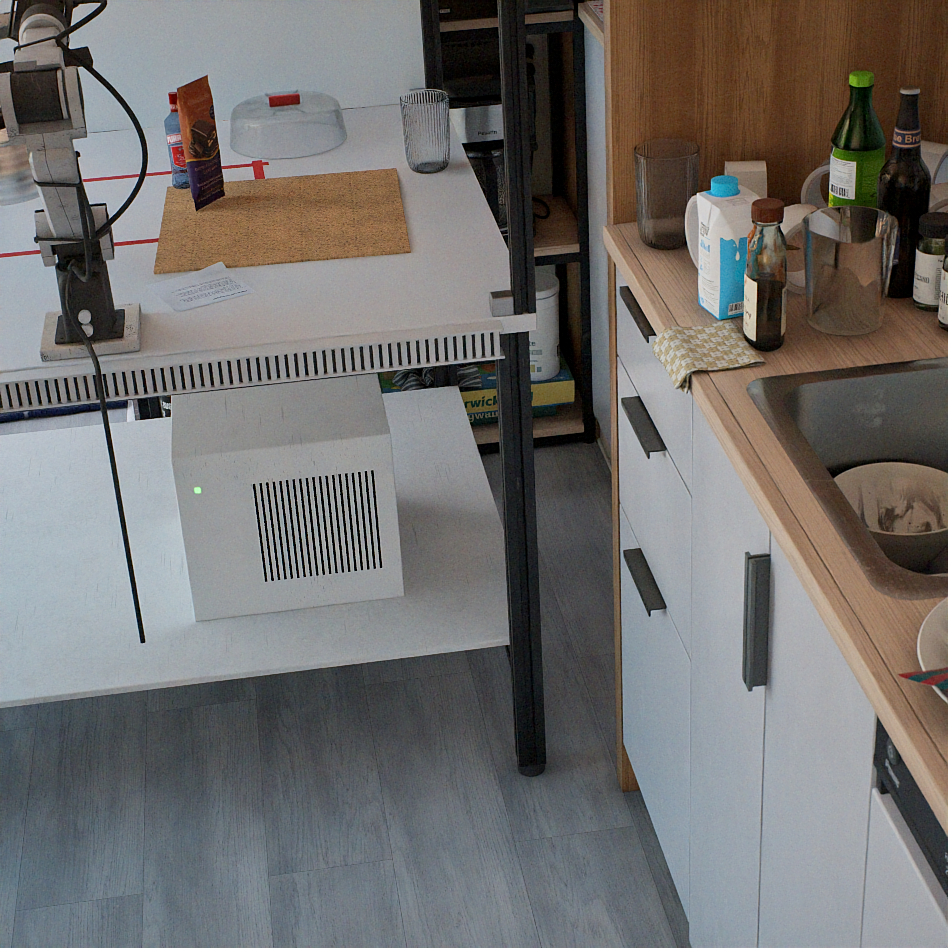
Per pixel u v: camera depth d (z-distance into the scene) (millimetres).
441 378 3524
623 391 2398
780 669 1764
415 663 3117
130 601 2900
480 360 2431
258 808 2794
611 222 2346
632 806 2752
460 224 2753
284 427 2768
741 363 1942
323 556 2814
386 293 2532
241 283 2590
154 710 3035
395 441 3340
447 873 2641
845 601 1534
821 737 1648
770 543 1754
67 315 2376
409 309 2478
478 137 3442
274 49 3229
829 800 1646
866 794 1532
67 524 3131
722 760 2064
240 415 2812
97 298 2371
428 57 3246
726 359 1952
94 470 3301
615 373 2440
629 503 2448
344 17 3220
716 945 2215
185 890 2638
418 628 2788
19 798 2846
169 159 3097
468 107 3412
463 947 2505
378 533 2809
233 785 2847
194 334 2442
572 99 3607
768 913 1929
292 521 2777
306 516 2777
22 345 2439
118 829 2767
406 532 3047
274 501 2756
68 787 2864
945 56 2295
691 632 2150
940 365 1918
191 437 2755
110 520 3135
